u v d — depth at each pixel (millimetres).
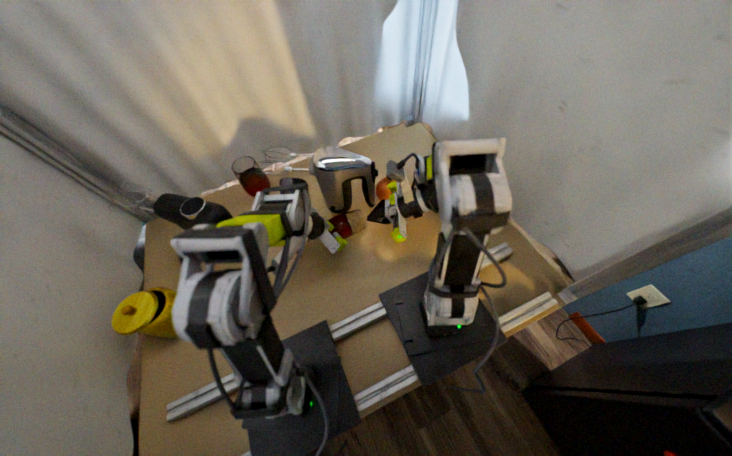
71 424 438
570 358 1258
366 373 547
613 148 434
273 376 363
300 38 626
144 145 661
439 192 350
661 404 569
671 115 357
